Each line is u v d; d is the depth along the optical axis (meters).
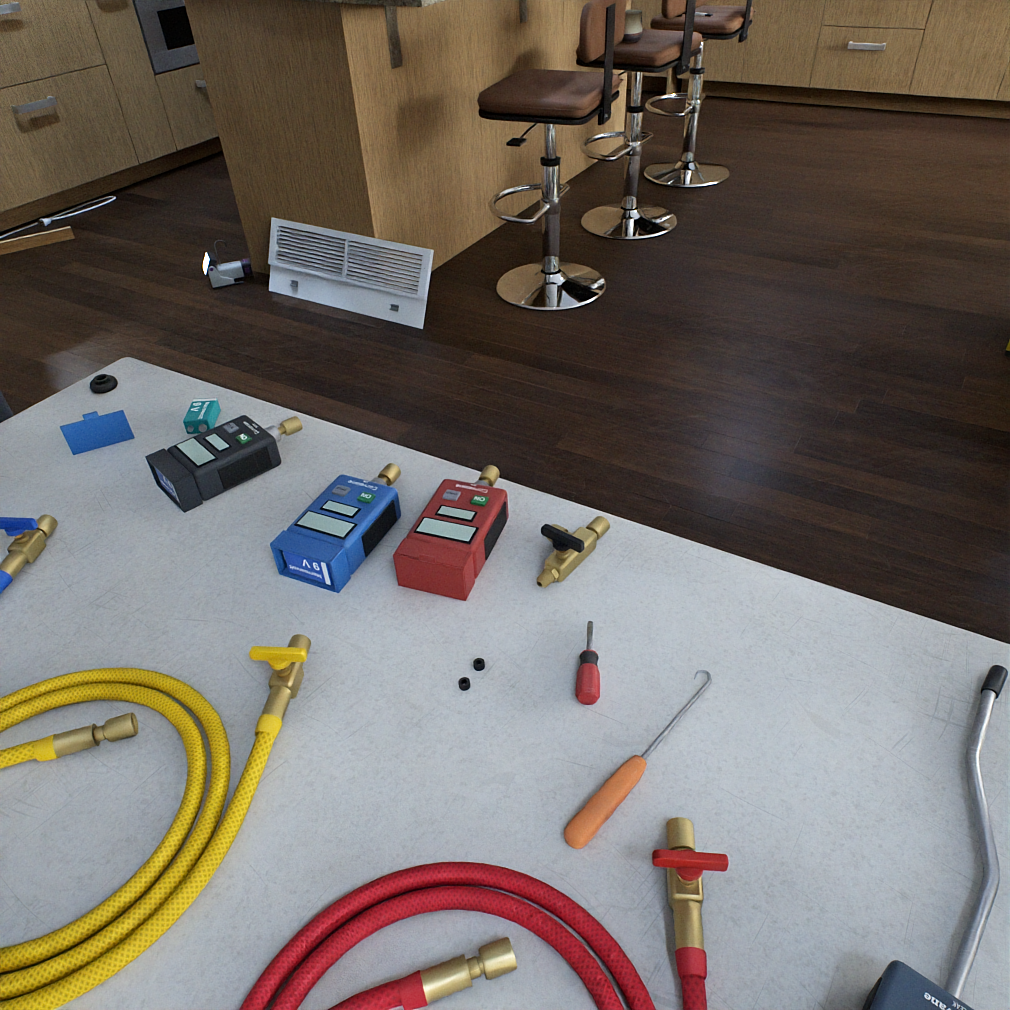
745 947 0.431
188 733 0.536
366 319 2.672
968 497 1.843
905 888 0.451
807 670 0.570
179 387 0.913
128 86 3.620
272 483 0.766
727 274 2.830
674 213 3.310
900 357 2.339
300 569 0.652
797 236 3.067
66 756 0.540
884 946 0.429
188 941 0.445
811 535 1.764
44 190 3.435
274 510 0.734
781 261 2.896
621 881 0.460
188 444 0.758
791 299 2.658
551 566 0.641
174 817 0.502
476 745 0.533
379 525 0.679
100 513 0.740
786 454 1.998
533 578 0.652
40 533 0.701
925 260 2.847
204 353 2.530
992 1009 0.405
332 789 0.512
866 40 4.130
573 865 0.468
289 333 2.615
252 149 2.673
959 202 3.260
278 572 0.666
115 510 0.743
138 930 0.439
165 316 2.747
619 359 2.399
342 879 0.467
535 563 0.666
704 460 1.992
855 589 1.634
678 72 2.791
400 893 0.455
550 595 0.636
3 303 2.874
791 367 2.321
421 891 0.449
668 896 0.448
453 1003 0.415
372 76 2.395
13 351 2.587
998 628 1.542
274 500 0.745
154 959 0.438
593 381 2.307
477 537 0.642
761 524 1.799
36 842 0.494
